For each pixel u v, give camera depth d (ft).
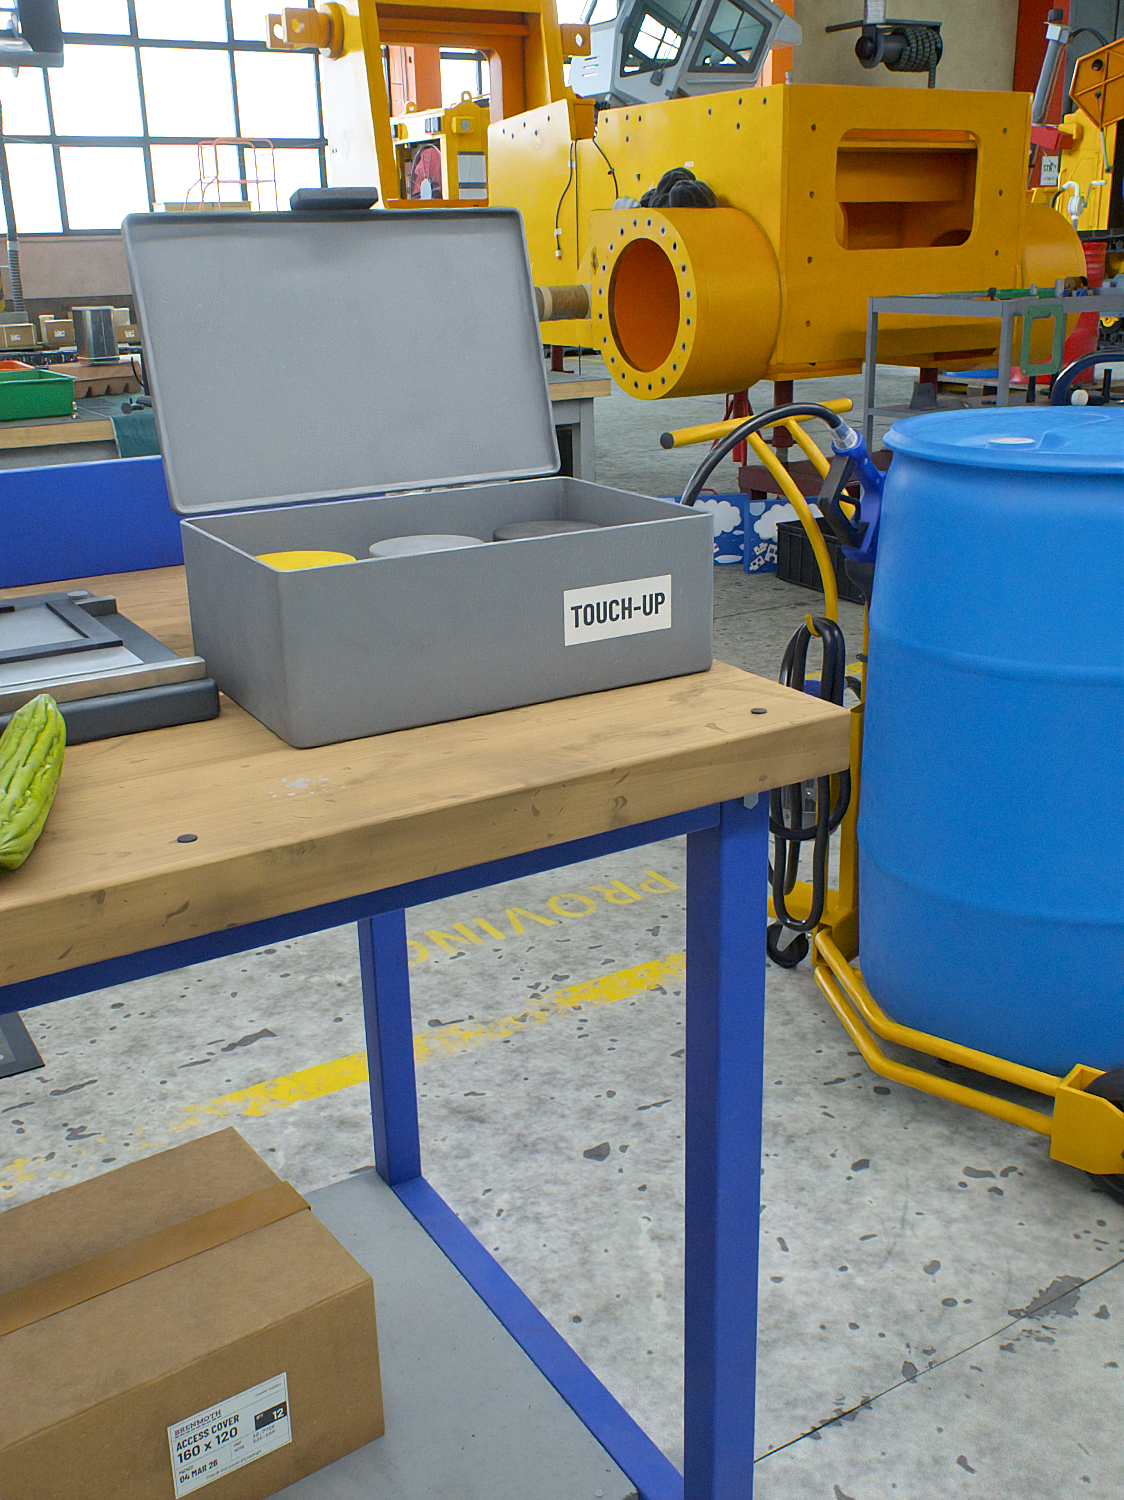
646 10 53.645
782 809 7.594
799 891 7.916
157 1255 4.108
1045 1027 6.292
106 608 3.539
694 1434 3.658
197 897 2.342
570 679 3.078
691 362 17.062
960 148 18.241
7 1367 3.710
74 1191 4.399
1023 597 5.774
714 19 53.102
